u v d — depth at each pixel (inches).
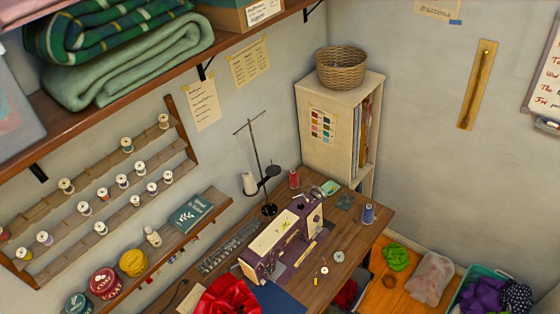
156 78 28.23
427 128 63.76
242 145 59.29
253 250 50.20
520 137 51.68
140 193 45.75
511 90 48.38
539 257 62.37
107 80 25.35
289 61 60.14
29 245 35.26
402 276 84.56
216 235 63.76
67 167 35.92
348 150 63.91
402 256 86.45
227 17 33.21
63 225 36.95
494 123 53.56
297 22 57.45
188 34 29.79
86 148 36.96
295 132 71.31
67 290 41.60
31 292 37.29
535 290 67.97
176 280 58.16
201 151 52.00
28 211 33.25
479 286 69.21
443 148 63.94
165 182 46.69
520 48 43.92
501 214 63.26
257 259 49.19
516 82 47.14
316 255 59.22
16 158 21.94
